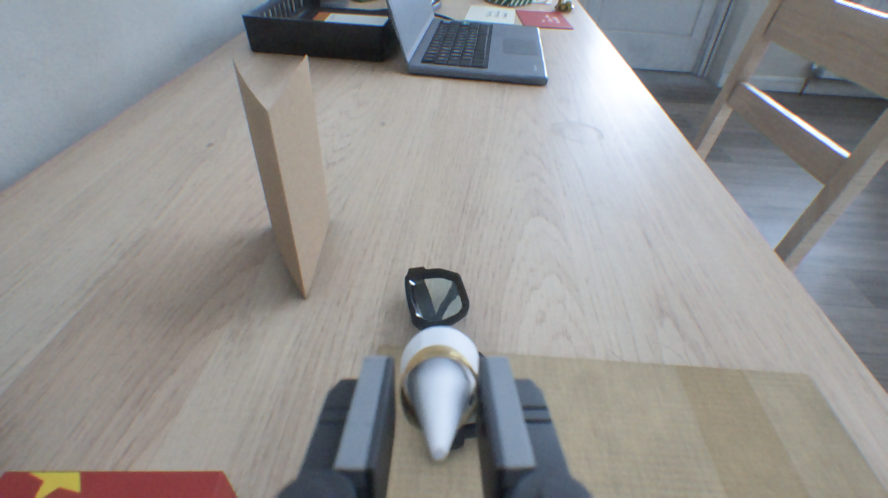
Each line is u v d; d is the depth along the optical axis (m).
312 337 0.329
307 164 0.352
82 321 0.329
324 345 0.324
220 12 0.850
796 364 0.334
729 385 0.311
